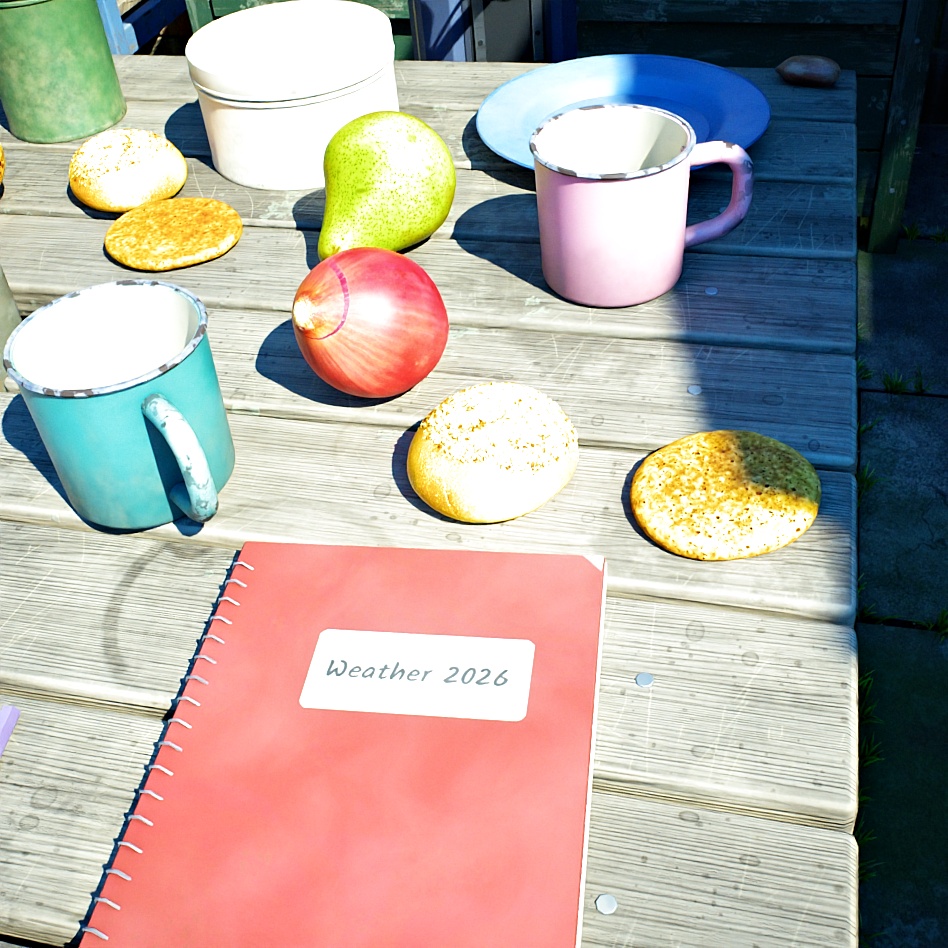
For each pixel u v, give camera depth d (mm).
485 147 770
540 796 374
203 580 478
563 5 1146
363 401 564
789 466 490
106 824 392
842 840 368
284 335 614
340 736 398
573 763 383
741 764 392
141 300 514
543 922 342
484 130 749
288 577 459
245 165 740
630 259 588
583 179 562
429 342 533
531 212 697
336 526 497
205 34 754
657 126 611
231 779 388
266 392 576
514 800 374
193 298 496
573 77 809
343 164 631
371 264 522
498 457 476
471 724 398
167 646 452
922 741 1251
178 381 469
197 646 451
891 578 1434
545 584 446
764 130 717
